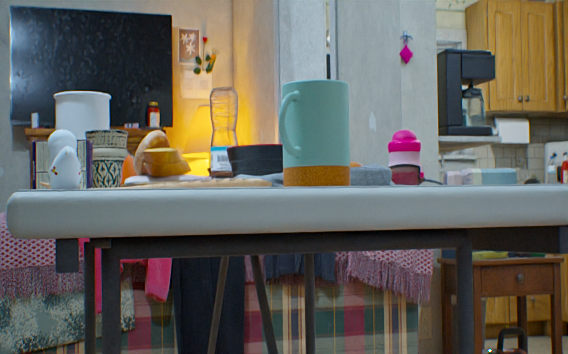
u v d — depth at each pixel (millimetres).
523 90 6642
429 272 3336
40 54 5663
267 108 5538
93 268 1854
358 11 4159
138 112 5862
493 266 3440
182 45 6222
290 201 948
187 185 1086
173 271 3033
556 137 7088
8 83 5867
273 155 1430
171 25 5959
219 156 1754
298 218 950
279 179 1195
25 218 867
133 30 5873
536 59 6687
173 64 6198
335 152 1011
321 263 3159
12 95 5594
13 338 2888
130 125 5670
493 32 6586
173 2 6215
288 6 5326
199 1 6270
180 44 6218
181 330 3047
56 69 5693
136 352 3019
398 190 990
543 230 1113
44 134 5462
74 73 5731
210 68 6262
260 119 5683
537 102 6674
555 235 1086
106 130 1501
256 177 1209
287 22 5320
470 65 3891
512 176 1278
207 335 3021
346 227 971
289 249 1152
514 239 1184
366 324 3270
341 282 3224
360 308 3266
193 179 1591
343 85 1025
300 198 952
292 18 5330
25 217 867
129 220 896
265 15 5573
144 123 5871
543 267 3505
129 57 5857
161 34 5936
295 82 1015
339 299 3243
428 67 3770
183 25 6230
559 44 6714
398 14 3750
